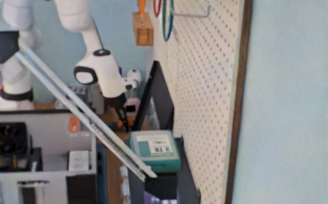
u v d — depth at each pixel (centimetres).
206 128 104.4
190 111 122.1
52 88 86.4
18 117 181.3
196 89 114.0
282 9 66.7
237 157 90.6
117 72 201.5
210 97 99.9
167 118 152.0
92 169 151.3
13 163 163.6
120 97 205.2
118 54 233.8
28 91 212.2
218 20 91.7
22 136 183.1
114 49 232.5
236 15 79.8
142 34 195.3
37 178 149.6
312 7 57.3
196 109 114.6
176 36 139.7
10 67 203.3
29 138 185.3
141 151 124.6
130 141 133.1
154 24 193.7
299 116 62.0
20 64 210.3
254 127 80.2
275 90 70.2
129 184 117.1
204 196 108.1
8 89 209.5
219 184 94.1
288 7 64.6
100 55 196.6
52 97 238.5
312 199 58.7
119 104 206.1
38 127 183.9
